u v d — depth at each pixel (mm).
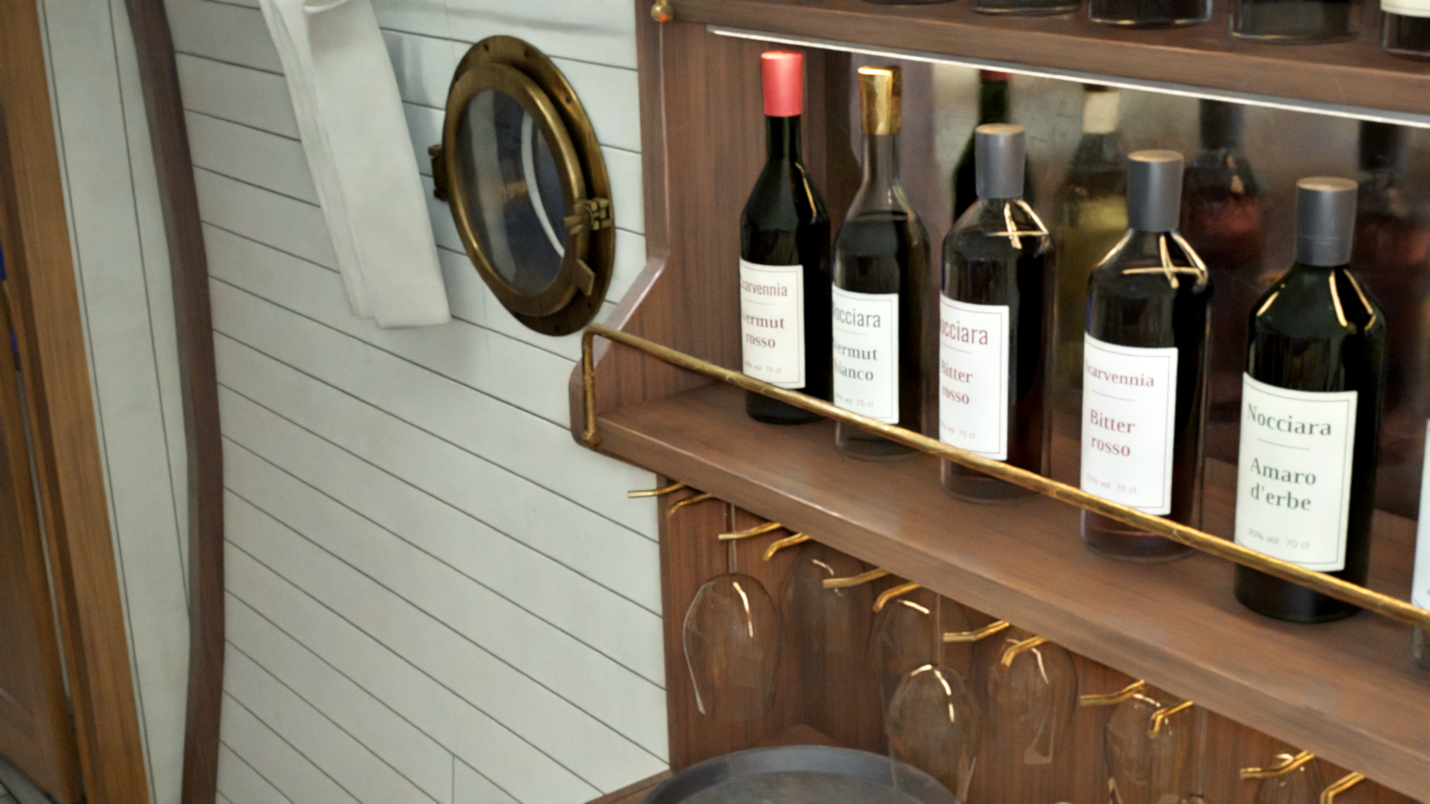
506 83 2250
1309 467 1147
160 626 3491
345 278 2555
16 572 3478
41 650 3483
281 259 2986
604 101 2151
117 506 3386
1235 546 1075
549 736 2569
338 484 2978
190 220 3203
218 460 3334
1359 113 1085
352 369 2865
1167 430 1245
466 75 2320
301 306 2968
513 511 2554
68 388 3269
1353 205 1125
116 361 3323
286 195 2910
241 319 3163
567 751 2537
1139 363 1233
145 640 3479
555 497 2460
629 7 2052
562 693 2531
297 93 2422
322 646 3102
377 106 2410
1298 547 1164
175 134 3153
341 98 2397
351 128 2411
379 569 2911
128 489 3391
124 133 3239
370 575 2937
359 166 2427
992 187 1337
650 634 2339
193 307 3243
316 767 3159
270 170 2934
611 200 2190
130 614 3449
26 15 3083
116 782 3494
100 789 3512
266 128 2906
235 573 3351
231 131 3015
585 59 2154
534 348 2428
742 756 1800
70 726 3554
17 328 3260
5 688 3722
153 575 3459
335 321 2881
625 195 2171
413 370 2709
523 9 2226
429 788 2861
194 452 3319
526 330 2433
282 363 3064
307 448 3047
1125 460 1256
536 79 2240
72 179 3203
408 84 2510
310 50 2351
